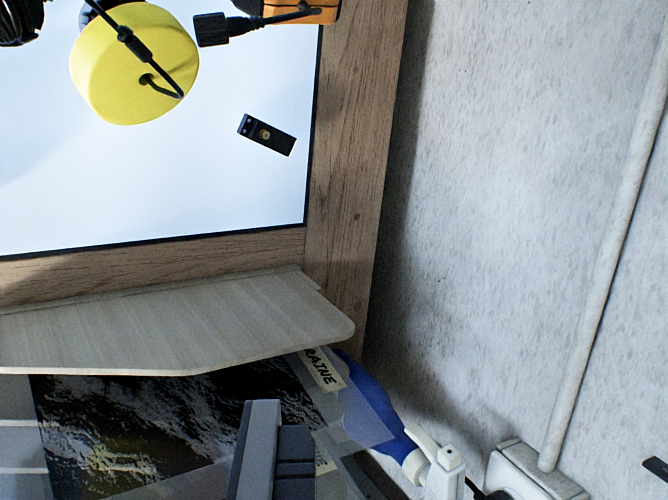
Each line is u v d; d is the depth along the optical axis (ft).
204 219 1.827
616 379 1.636
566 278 1.733
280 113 1.826
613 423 1.662
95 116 1.553
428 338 2.308
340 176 2.032
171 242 1.800
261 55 1.725
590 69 1.584
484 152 1.940
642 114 1.417
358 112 1.972
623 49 1.500
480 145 1.951
